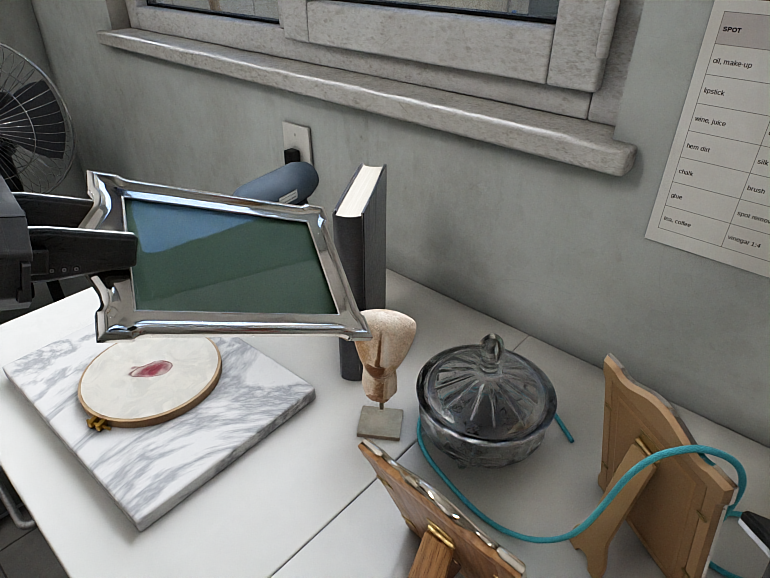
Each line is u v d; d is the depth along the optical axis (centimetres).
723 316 58.7
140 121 135.7
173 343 71.4
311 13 84.6
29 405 66.1
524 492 56.1
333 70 88.1
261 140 103.7
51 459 59.3
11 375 67.8
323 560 49.9
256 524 53.0
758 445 61.1
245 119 104.4
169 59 108.6
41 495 55.5
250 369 68.9
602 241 64.8
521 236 72.4
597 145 57.7
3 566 137.3
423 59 74.1
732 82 49.3
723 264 56.5
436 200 80.0
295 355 74.2
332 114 87.4
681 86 52.4
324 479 57.4
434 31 71.1
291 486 56.7
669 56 52.1
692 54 50.7
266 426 61.4
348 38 81.6
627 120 57.2
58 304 84.2
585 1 57.2
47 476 57.5
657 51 52.6
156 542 51.3
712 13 48.1
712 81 50.3
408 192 83.2
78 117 163.3
